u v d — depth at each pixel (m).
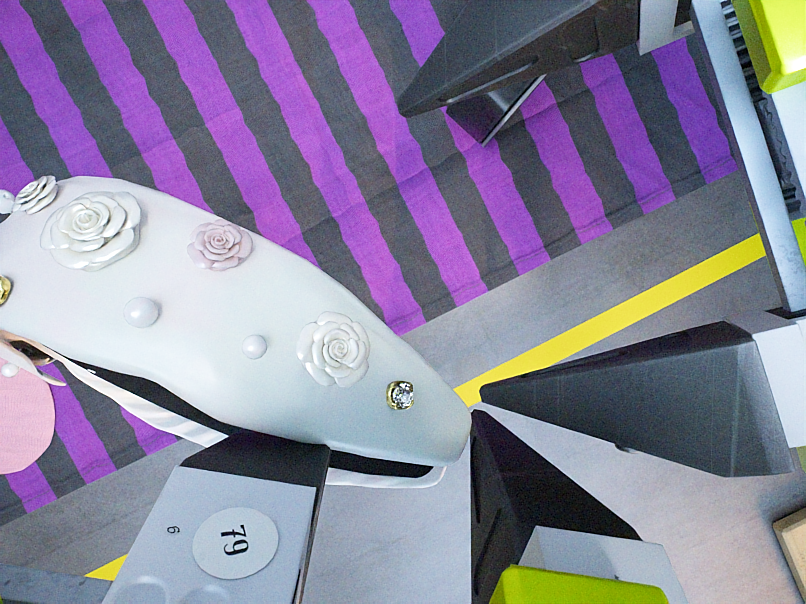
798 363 0.101
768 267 0.287
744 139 0.118
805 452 0.130
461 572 0.298
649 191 0.280
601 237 0.283
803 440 0.102
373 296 0.281
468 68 0.127
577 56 0.135
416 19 0.269
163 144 0.271
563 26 0.116
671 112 0.277
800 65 0.095
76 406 0.282
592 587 0.070
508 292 0.284
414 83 0.137
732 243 0.285
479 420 0.147
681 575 0.302
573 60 0.136
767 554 0.302
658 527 0.299
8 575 0.080
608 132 0.277
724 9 0.130
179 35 0.266
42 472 0.285
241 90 0.270
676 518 0.299
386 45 0.270
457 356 0.287
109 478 0.287
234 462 0.104
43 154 0.270
